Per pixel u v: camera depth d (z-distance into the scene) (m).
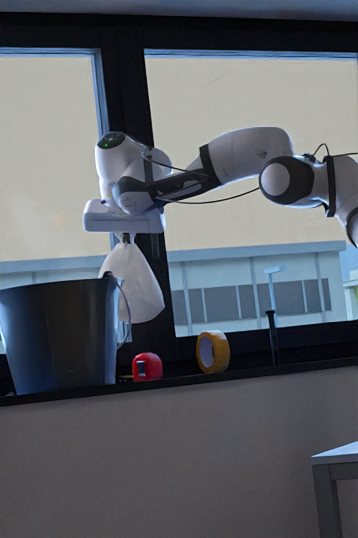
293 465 2.759
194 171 2.623
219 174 2.624
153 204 2.695
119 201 2.708
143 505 2.596
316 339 3.324
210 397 2.695
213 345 3.081
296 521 2.743
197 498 2.650
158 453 2.626
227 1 3.227
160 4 3.189
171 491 2.627
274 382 2.767
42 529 2.497
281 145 2.565
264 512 2.712
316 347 3.346
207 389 2.695
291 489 2.748
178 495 2.632
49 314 2.629
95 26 3.198
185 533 2.627
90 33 3.165
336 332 3.353
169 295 3.158
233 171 2.618
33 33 3.098
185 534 2.627
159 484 2.617
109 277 2.686
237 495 2.690
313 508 2.765
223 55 3.376
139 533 2.583
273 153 2.562
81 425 2.562
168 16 3.293
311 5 3.346
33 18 3.128
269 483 2.727
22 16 3.116
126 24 3.237
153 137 3.201
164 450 2.633
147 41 3.231
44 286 2.620
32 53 3.139
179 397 2.664
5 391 2.966
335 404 2.826
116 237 3.149
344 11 3.438
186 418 2.664
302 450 2.773
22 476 2.494
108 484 2.569
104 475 2.568
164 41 3.252
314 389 2.808
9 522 2.470
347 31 3.533
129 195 2.688
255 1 3.254
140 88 3.204
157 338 3.119
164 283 3.157
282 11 3.374
